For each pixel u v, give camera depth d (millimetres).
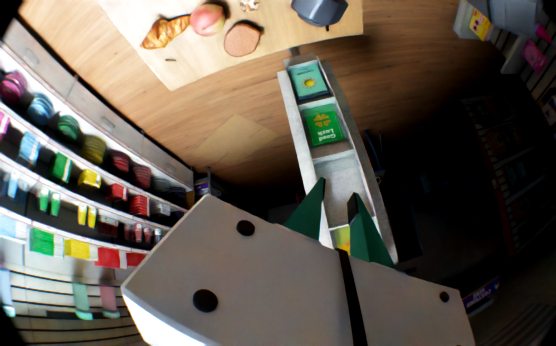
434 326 56
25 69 528
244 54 528
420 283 78
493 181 1956
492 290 1646
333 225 730
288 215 5136
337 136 832
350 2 440
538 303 766
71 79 1012
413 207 5074
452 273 4166
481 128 2161
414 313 62
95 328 976
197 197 3162
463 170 4494
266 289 56
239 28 454
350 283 61
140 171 1914
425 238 4718
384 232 683
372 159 2901
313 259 73
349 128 844
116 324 1224
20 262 546
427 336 52
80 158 1165
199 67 566
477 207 4016
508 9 417
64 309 776
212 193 3173
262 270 62
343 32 534
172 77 569
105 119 1432
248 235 72
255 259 65
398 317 59
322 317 53
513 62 874
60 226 1053
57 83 868
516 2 333
